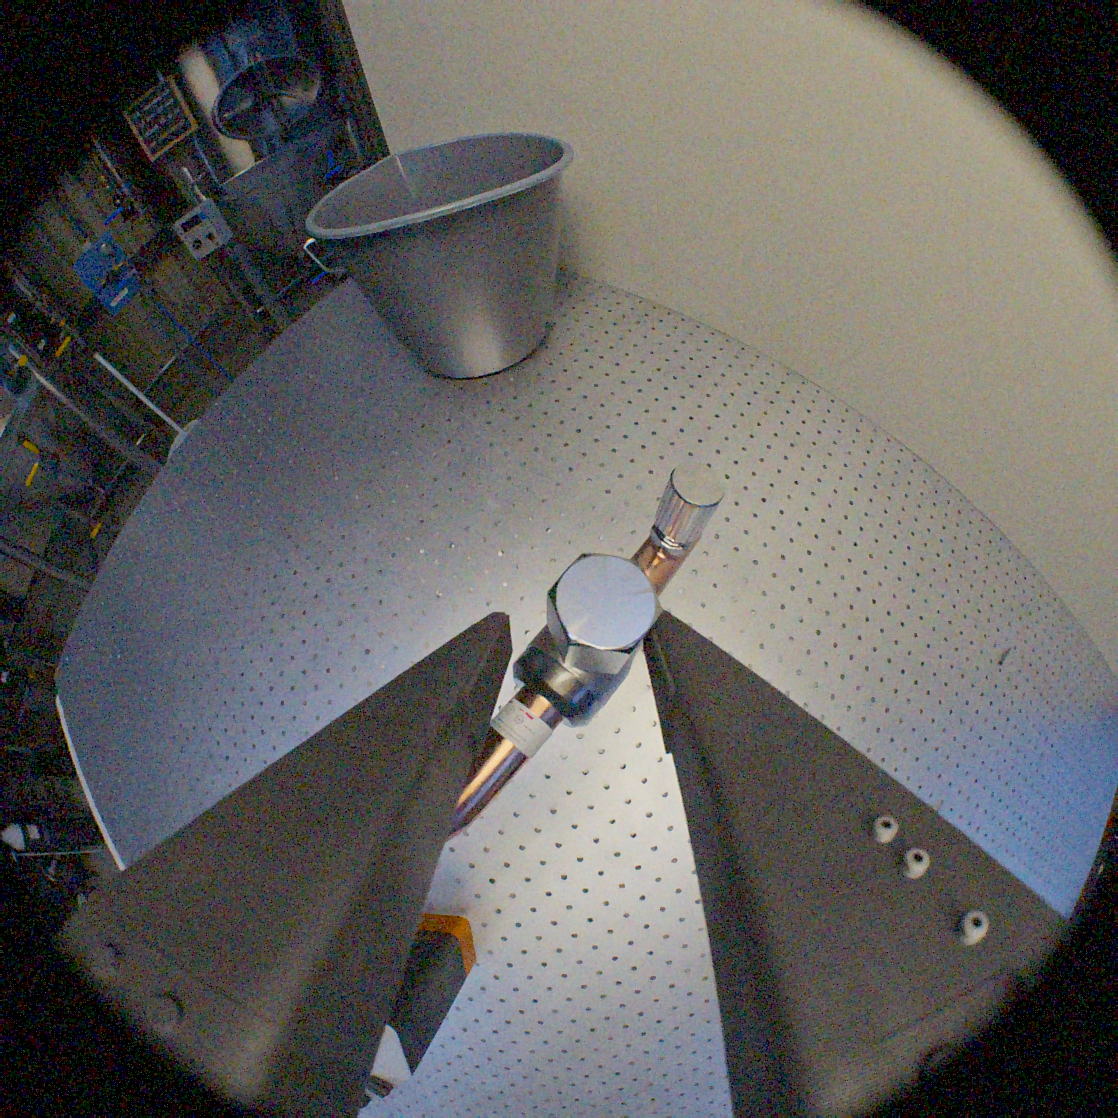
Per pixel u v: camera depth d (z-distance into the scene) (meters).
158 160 0.547
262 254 1.937
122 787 0.362
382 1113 0.183
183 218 0.774
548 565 0.438
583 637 0.092
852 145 0.201
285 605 0.446
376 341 0.593
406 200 0.422
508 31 0.232
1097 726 0.261
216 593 0.461
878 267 0.300
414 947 0.248
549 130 0.374
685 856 0.328
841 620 0.392
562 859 0.337
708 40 0.173
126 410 1.444
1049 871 0.204
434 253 0.313
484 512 0.465
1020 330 0.211
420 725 0.066
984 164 0.116
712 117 0.263
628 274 0.553
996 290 0.206
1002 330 0.231
